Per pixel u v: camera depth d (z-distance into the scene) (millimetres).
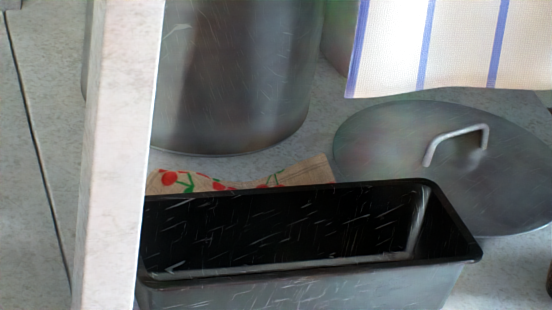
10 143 1391
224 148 1413
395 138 1475
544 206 1419
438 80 940
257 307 1178
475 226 1373
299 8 1367
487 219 1384
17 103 1454
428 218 1295
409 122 1508
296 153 1450
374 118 1513
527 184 1441
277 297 1177
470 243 1230
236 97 1383
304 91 1451
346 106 1542
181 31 1340
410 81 931
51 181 1348
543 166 1480
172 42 1348
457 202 1395
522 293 1306
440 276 1221
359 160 1440
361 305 1216
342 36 1575
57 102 1466
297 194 1260
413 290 1223
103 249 1039
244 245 1265
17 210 1302
